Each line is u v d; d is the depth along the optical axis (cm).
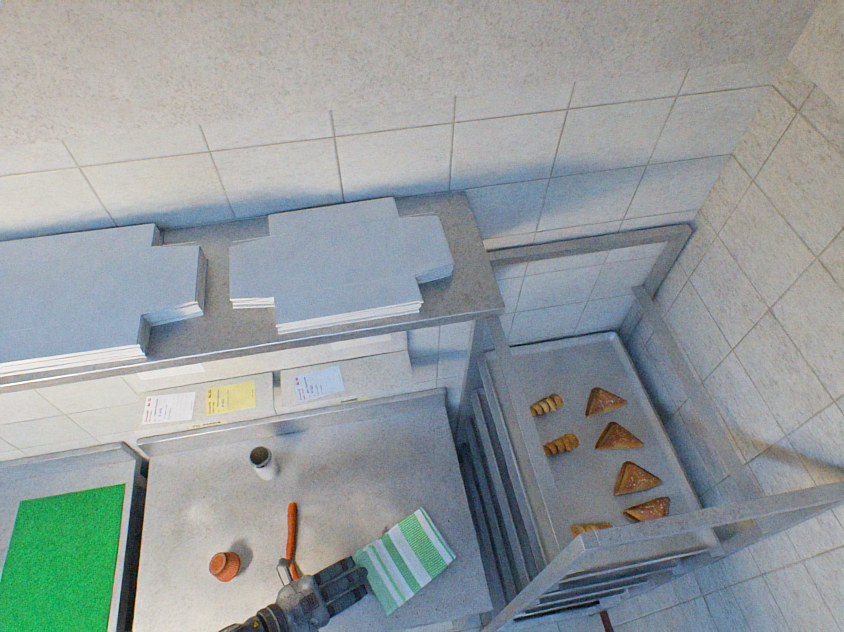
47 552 149.5
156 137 82.6
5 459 154.9
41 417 140.4
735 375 116.9
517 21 78.2
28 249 89.7
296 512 153.8
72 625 139.2
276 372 143.5
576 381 148.1
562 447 133.8
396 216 94.9
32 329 80.3
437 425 171.0
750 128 102.3
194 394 135.5
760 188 102.1
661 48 86.1
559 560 95.6
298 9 71.5
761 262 104.6
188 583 145.1
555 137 96.7
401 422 171.6
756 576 120.0
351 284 86.1
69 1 66.0
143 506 203.0
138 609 141.6
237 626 117.0
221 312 86.4
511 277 128.3
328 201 99.1
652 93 92.8
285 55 76.1
